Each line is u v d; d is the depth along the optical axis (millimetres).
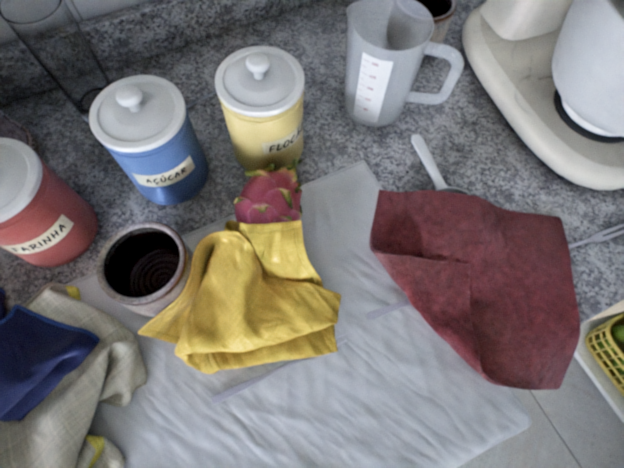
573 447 1170
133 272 431
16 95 540
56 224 399
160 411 393
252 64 386
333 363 414
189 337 397
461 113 550
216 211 484
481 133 537
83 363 406
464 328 417
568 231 480
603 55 381
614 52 371
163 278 433
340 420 392
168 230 390
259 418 392
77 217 427
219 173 506
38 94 553
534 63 542
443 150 525
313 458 378
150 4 528
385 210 481
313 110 549
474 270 442
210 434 386
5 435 372
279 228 387
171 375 407
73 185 496
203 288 420
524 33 553
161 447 381
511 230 473
